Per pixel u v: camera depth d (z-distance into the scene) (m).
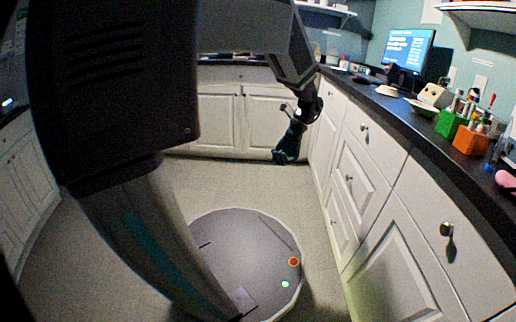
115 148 0.088
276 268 0.652
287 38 0.286
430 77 1.006
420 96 0.789
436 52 0.924
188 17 0.095
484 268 0.171
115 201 0.108
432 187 0.342
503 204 0.167
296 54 0.419
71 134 0.054
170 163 1.433
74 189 0.068
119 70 0.073
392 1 1.306
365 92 0.671
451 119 0.353
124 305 0.369
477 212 0.221
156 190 0.145
